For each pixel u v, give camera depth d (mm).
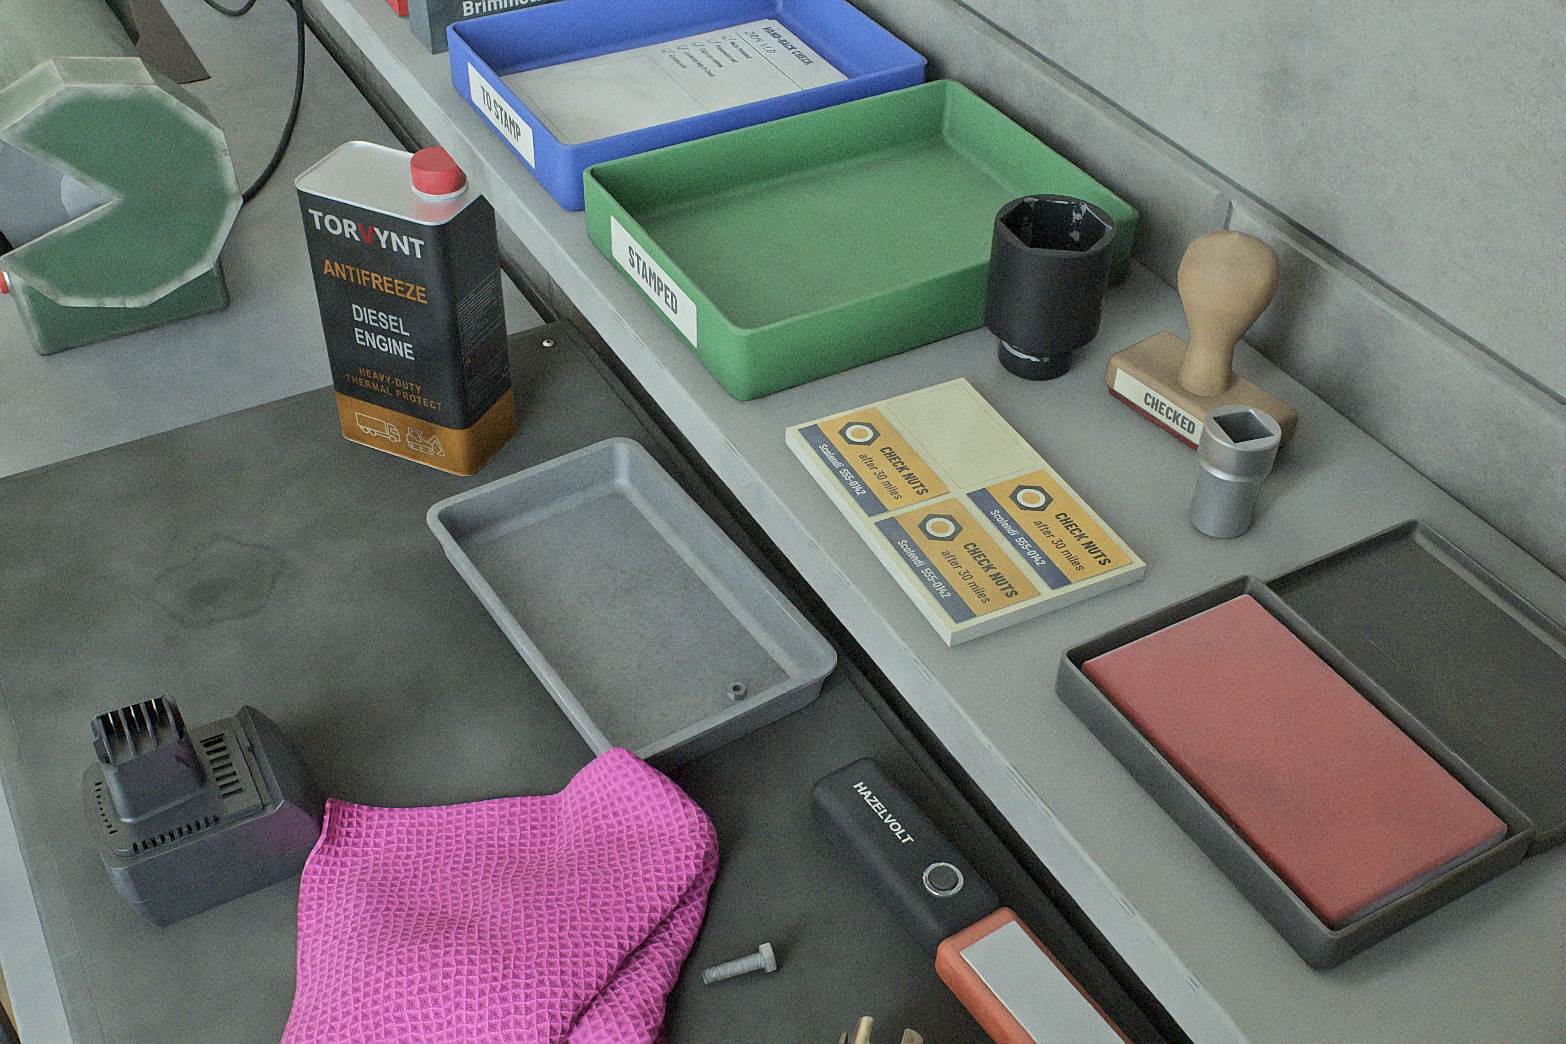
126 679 948
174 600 998
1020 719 468
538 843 859
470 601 1003
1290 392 590
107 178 1115
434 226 969
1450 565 517
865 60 761
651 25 785
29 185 1107
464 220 988
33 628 977
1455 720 468
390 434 1097
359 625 985
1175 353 577
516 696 945
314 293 1343
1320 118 549
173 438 1116
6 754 909
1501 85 484
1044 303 561
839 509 535
